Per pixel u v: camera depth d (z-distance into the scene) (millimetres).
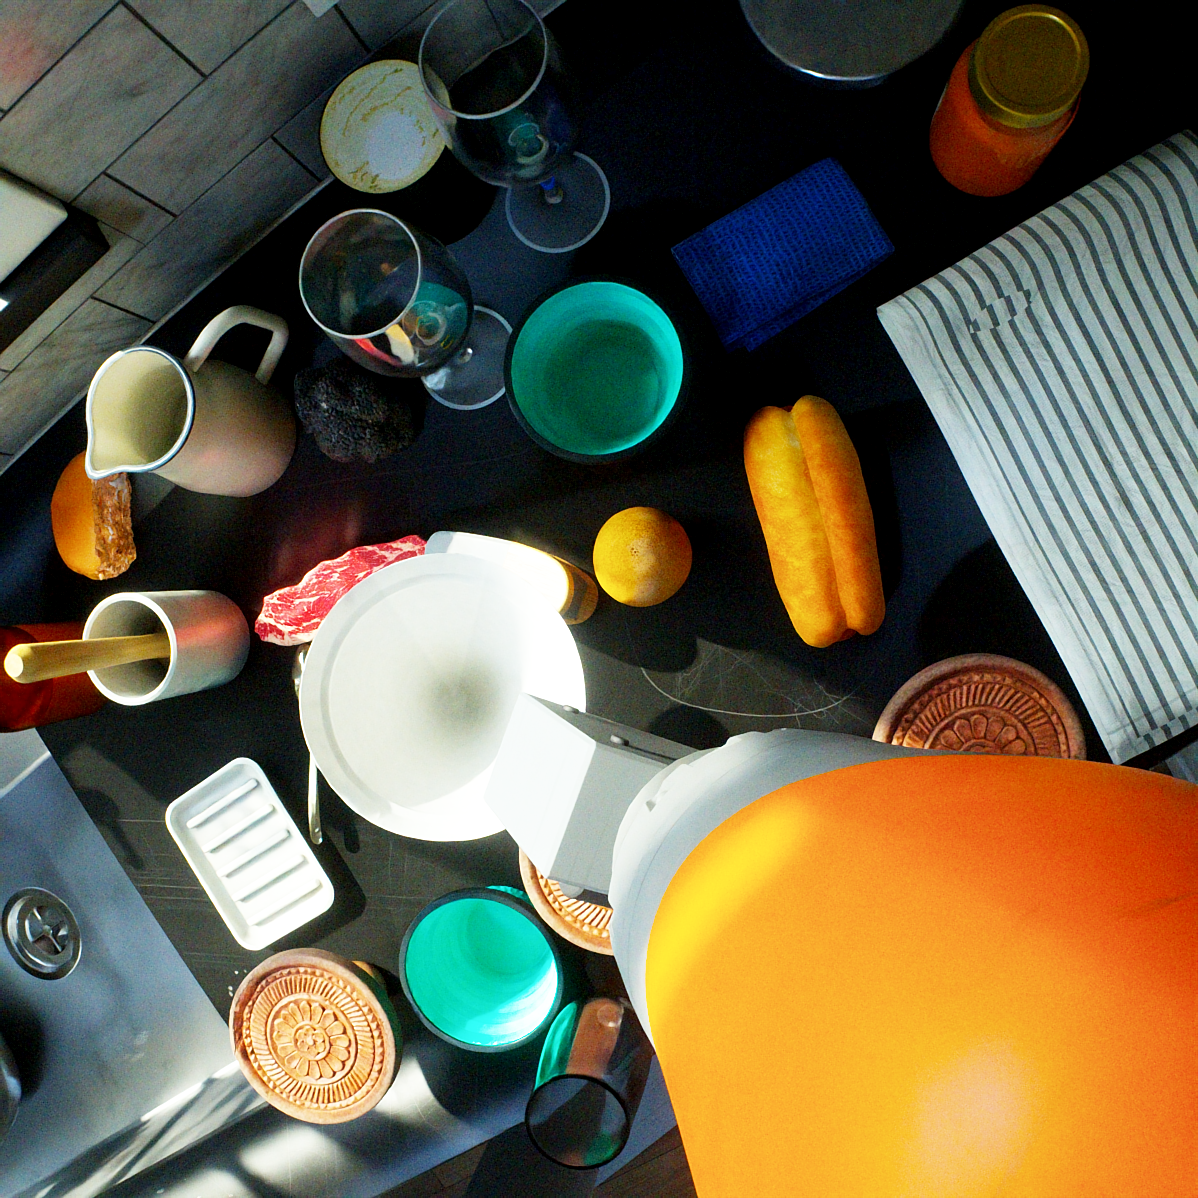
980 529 601
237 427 591
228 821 715
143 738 722
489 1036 641
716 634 640
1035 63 460
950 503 602
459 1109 727
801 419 563
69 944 1084
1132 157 544
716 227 584
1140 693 593
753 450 578
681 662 647
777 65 568
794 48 560
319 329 650
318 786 691
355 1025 626
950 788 169
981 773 174
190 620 619
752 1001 166
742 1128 158
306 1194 765
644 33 584
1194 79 534
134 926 1047
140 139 493
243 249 646
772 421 567
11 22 381
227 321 542
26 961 1088
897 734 541
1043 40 458
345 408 590
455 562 461
